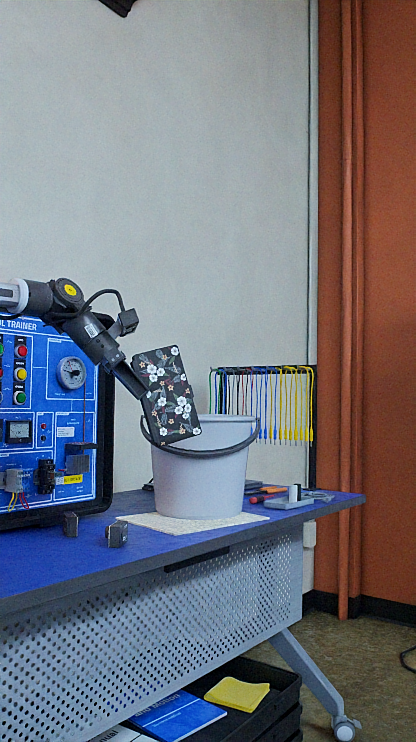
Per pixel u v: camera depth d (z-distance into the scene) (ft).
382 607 9.216
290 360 9.168
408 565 9.019
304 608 9.433
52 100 5.584
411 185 9.272
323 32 10.066
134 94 6.479
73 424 4.529
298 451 9.340
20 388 4.150
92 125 5.988
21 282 3.135
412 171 9.271
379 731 5.989
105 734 4.862
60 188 5.659
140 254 6.536
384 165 9.558
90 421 4.665
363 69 9.850
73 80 5.790
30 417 4.217
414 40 9.328
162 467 4.658
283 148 9.088
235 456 4.646
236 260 8.026
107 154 6.152
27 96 5.357
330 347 9.730
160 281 6.795
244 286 8.173
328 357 9.744
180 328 7.070
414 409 9.088
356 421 9.396
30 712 3.324
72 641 3.580
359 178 9.615
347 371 9.359
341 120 9.790
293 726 5.441
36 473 4.245
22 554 3.485
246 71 8.288
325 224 9.888
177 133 7.063
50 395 4.361
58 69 5.641
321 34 10.088
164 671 4.245
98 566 3.272
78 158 5.839
